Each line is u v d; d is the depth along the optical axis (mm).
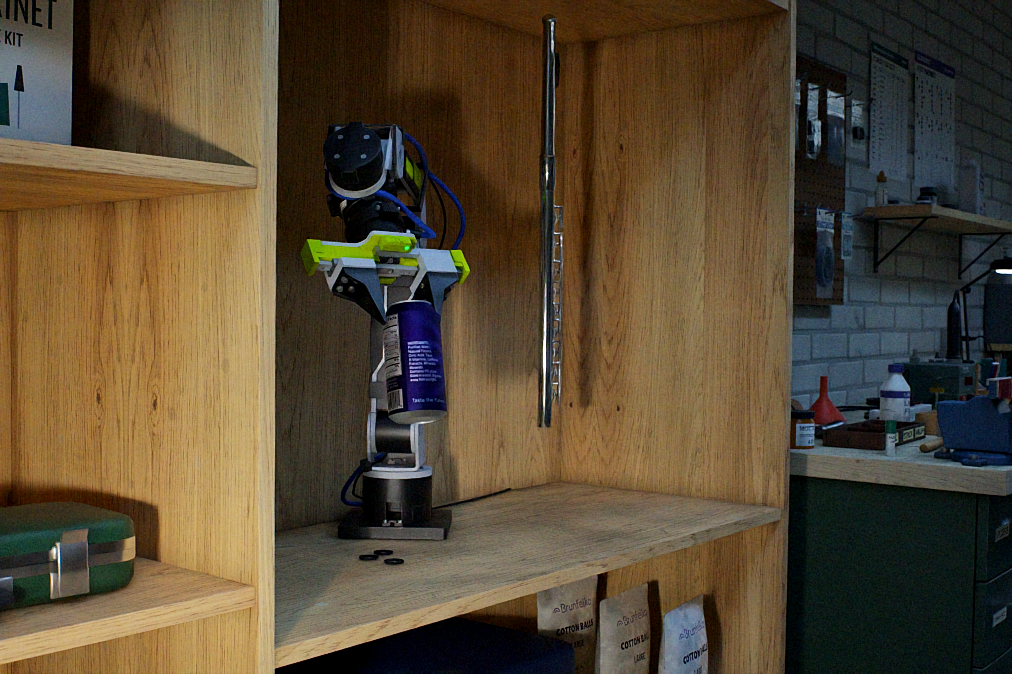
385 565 1374
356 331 1678
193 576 1044
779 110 1798
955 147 3737
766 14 1809
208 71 1047
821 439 2224
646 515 1729
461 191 1846
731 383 1856
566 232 2055
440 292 1248
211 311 1047
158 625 937
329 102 1627
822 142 2866
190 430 1069
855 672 1972
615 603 1728
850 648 1977
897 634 1926
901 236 3379
